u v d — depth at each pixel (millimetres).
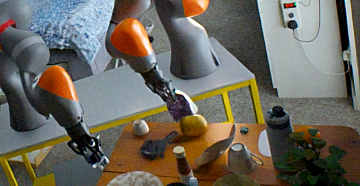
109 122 2094
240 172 1478
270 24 2699
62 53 3744
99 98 2286
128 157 1733
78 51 3550
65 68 3545
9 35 1710
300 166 1225
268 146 1545
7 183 3020
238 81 2037
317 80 2723
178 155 1420
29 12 1815
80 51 3521
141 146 1732
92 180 2405
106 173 1693
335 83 2683
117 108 2153
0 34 1727
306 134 1438
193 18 4298
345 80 2649
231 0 4374
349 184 1173
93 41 3506
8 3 1801
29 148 2133
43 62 1671
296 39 2670
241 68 2110
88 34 3512
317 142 1262
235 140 1626
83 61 3681
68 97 1550
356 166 1360
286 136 1359
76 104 1575
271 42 2745
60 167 2588
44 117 2239
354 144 1436
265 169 1463
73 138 1601
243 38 3674
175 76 2235
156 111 2081
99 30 3743
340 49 2584
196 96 2061
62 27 3595
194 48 2135
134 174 1615
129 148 1778
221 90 2052
